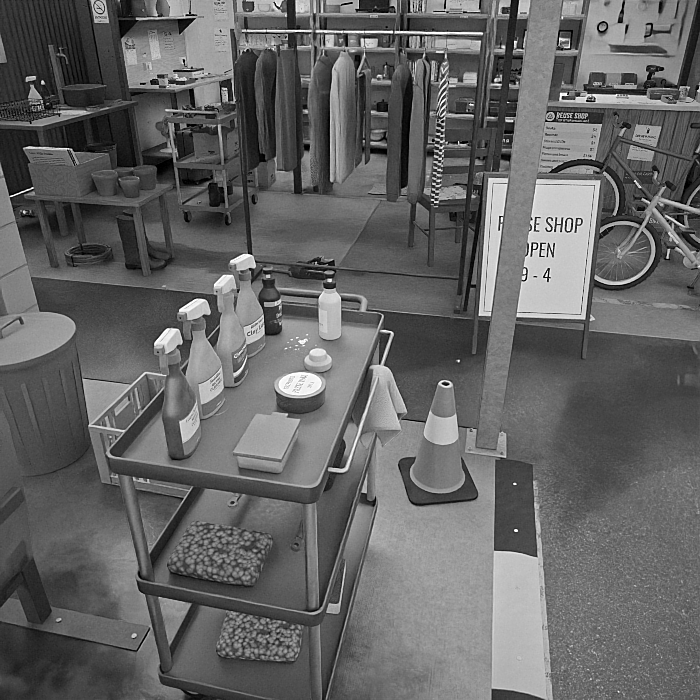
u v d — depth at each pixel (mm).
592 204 3111
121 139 6281
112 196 4092
